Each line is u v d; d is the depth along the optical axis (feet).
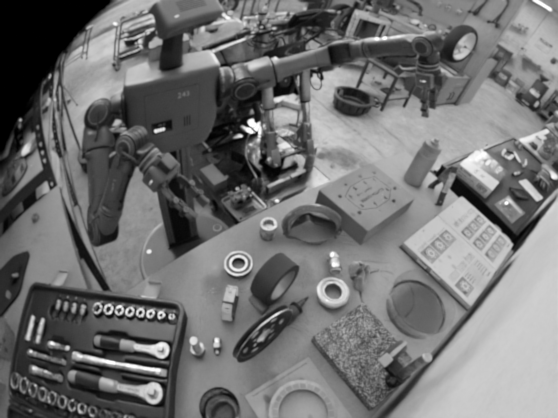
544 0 10.346
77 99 5.728
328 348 2.294
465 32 8.936
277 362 2.216
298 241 2.741
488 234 3.669
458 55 10.492
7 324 1.282
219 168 5.564
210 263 2.348
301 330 2.392
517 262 3.373
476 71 11.184
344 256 2.842
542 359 0.953
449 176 3.362
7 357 1.195
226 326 2.187
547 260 2.081
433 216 3.543
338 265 2.638
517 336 1.372
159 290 2.017
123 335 1.783
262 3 14.971
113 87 6.531
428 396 1.826
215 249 2.416
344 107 8.953
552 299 1.339
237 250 2.487
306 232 2.815
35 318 1.425
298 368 2.246
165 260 4.266
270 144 4.467
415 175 3.521
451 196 3.871
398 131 9.759
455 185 4.445
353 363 2.310
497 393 1.047
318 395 2.194
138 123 1.952
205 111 2.350
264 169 5.917
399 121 10.157
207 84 2.098
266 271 2.097
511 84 18.727
